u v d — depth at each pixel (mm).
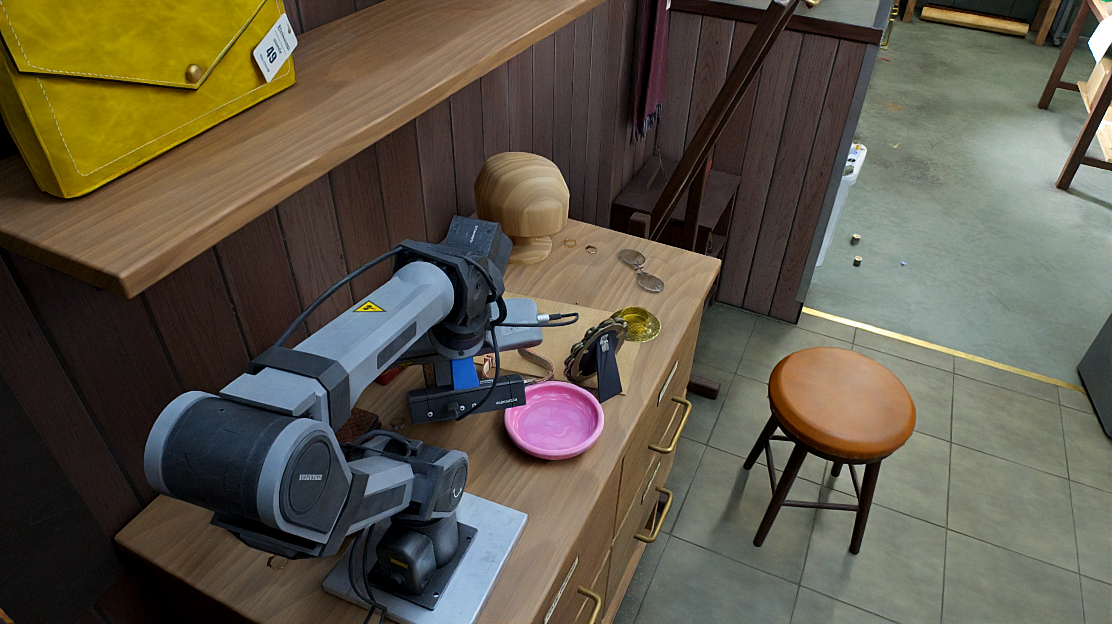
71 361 654
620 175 2087
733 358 2331
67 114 465
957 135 3834
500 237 704
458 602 695
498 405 761
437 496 600
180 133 559
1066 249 2944
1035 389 2257
